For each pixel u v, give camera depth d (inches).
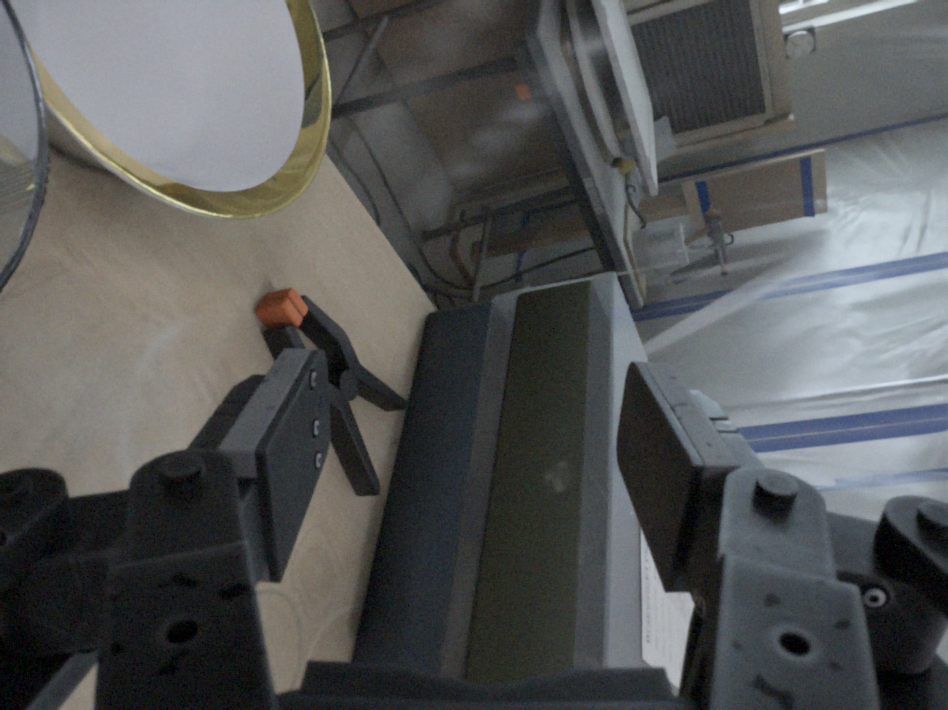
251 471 3.23
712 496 3.28
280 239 16.71
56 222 10.97
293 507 3.77
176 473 2.80
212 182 12.01
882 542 2.84
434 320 23.11
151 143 12.77
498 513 17.13
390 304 21.35
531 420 18.66
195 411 13.27
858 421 31.23
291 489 3.71
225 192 11.55
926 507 2.80
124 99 12.27
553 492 16.85
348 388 17.11
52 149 11.06
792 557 2.56
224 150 13.41
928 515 2.74
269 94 14.21
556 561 15.59
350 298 19.27
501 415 19.29
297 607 15.02
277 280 16.35
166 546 2.44
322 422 4.53
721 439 3.52
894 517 2.82
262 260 15.94
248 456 3.20
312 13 14.55
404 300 22.26
